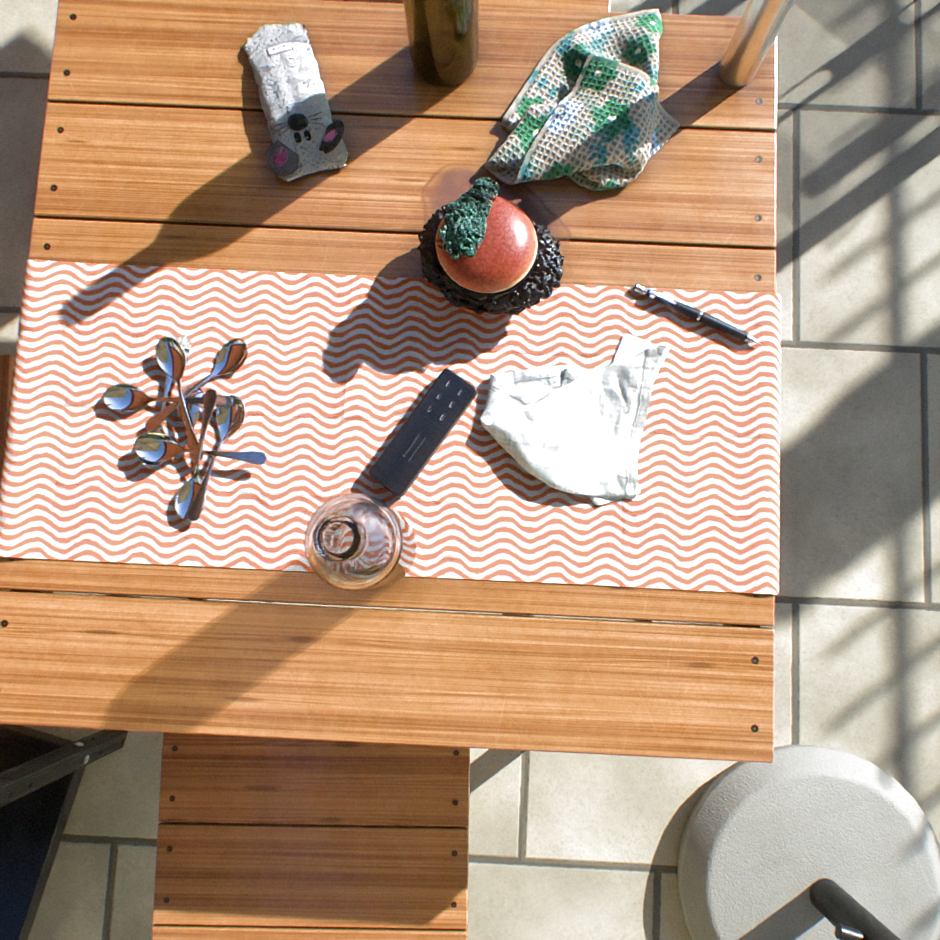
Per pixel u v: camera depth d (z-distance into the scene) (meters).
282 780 1.056
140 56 0.886
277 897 1.039
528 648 0.809
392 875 1.041
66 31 0.890
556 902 1.462
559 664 0.807
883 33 1.656
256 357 0.845
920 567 1.528
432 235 0.804
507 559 0.818
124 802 1.488
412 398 0.838
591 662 0.807
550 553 0.818
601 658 0.807
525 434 0.810
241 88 0.881
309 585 0.817
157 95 0.881
